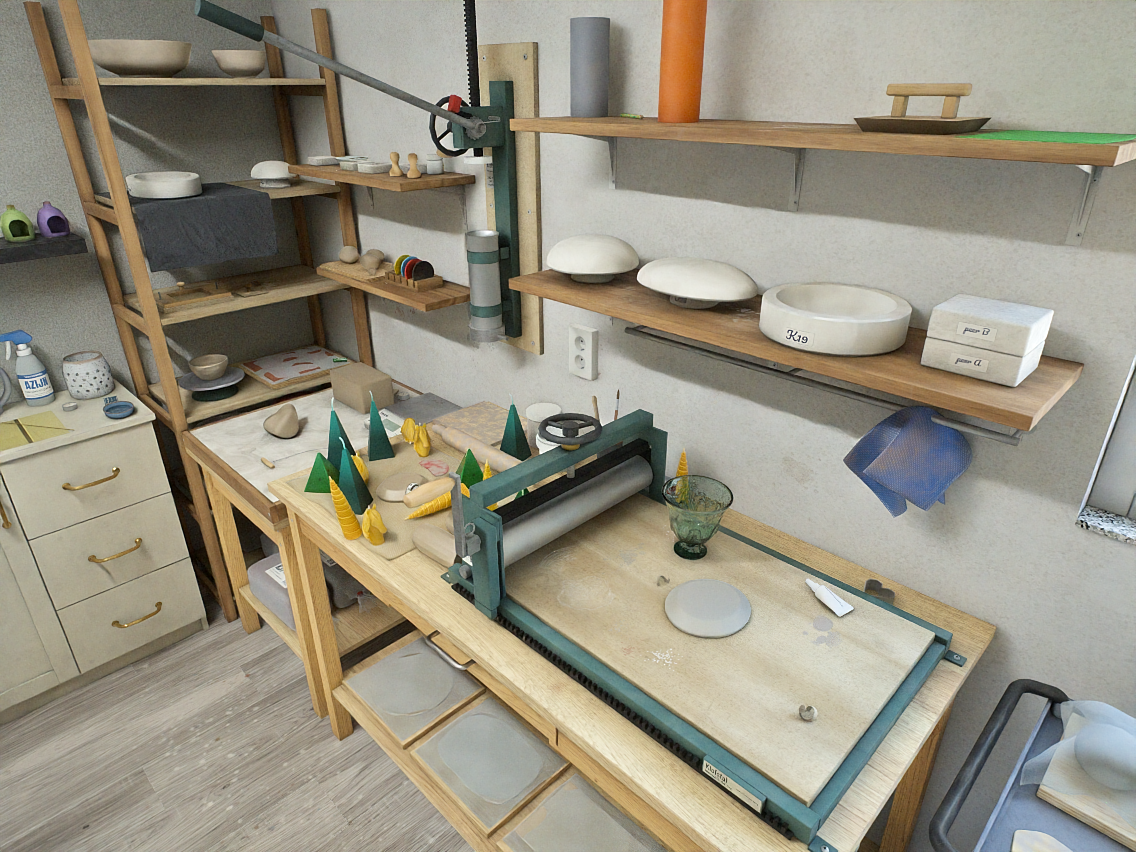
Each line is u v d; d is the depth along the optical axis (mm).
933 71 1096
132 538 2221
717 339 1208
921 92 992
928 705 1116
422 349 2406
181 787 1954
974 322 994
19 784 1964
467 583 1335
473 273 1822
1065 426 1118
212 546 2416
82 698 2239
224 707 2205
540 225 1809
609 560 1384
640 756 1033
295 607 1988
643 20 1425
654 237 1572
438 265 2188
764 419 1515
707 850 924
